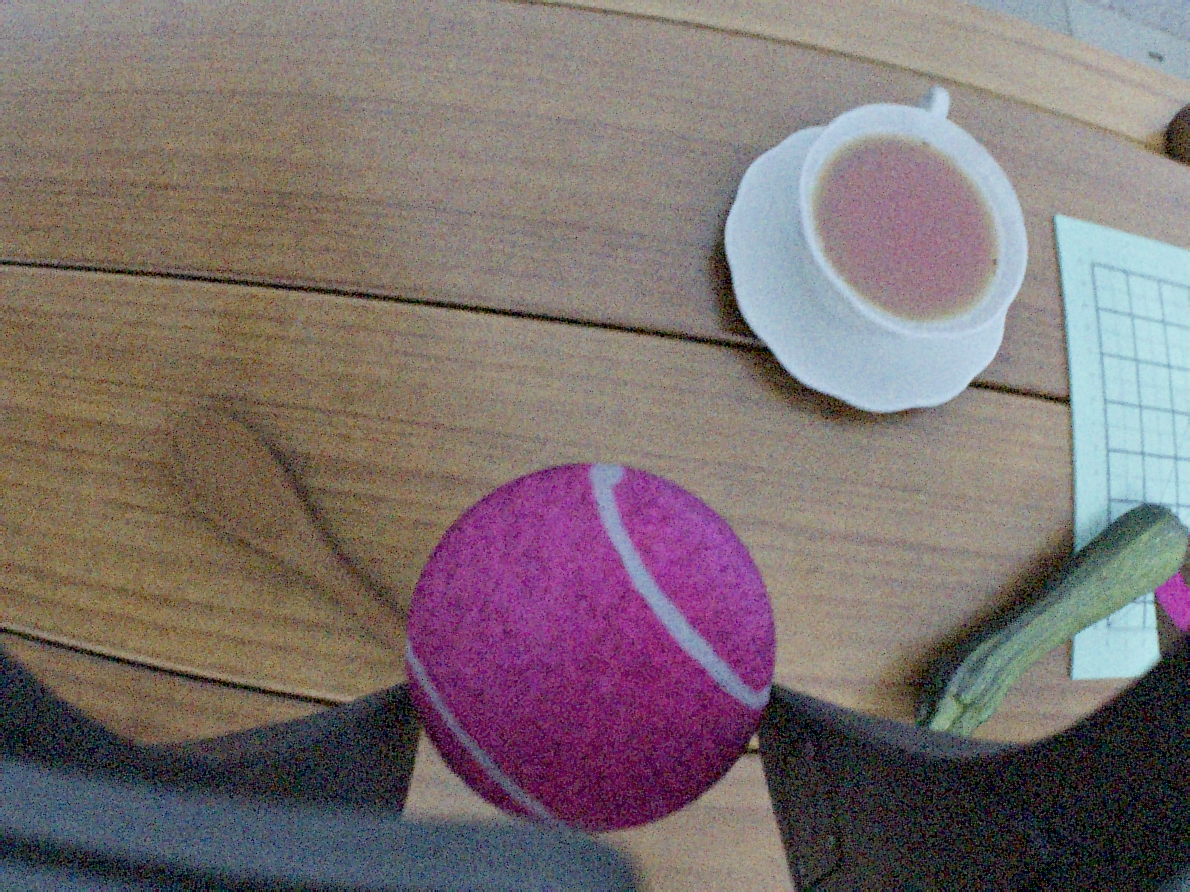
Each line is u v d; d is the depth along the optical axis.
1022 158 0.362
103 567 0.290
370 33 0.344
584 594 0.106
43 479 0.294
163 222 0.318
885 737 0.087
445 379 0.316
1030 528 0.325
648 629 0.105
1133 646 0.317
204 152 0.326
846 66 0.361
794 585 0.312
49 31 0.333
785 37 0.705
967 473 0.327
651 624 0.105
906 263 0.286
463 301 0.323
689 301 0.330
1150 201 0.367
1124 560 0.289
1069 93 0.731
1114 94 0.740
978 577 0.319
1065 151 0.366
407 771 0.130
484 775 0.110
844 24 0.716
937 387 0.315
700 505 0.127
